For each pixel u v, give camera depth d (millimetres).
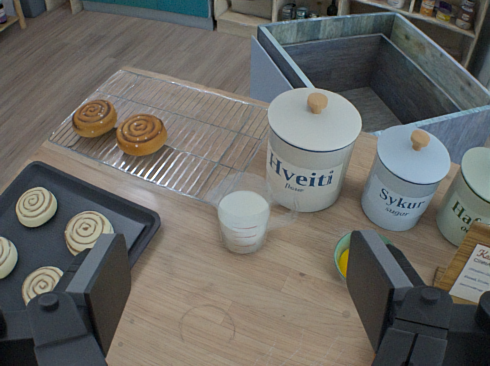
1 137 2083
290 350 523
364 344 526
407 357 62
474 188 544
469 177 556
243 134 776
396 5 2127
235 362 510
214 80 2415
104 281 103
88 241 585
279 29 1317
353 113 609
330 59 1459
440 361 60
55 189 690
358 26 1413
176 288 582
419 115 1371
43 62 2598
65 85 2399
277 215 673
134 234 635
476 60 2378
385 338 67
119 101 863
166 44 2700
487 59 2061
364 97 1586
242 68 2504
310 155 574
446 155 585
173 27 2867
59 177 701
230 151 767
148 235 620
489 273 518
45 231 630
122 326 537
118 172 727
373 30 1449
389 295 94
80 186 687
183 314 555
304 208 667
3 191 690
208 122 819
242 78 2432
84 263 104
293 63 1142
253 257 620
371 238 119
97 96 877
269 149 636
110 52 2646
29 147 2029
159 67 2509
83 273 99
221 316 555
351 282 127
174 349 519
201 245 632
